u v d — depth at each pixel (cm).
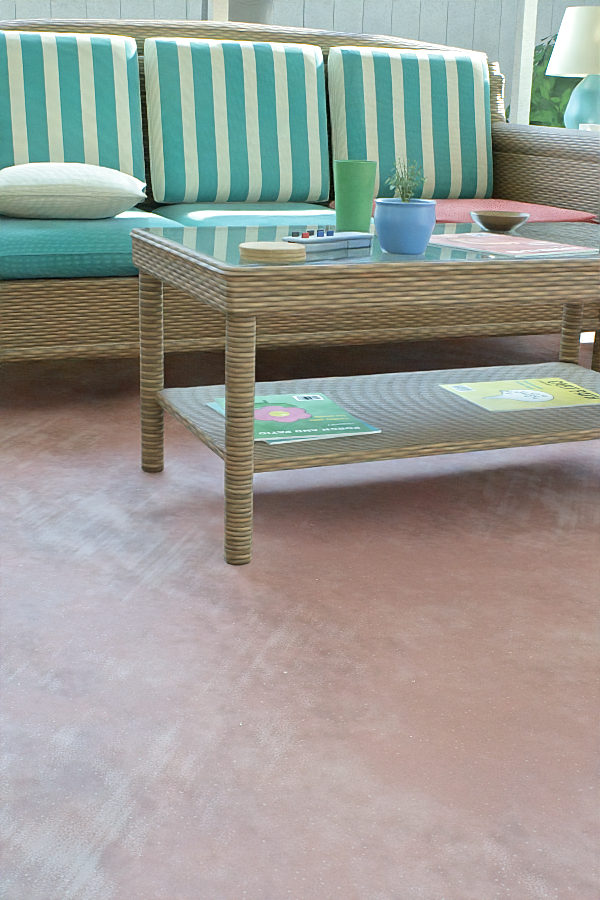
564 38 353.1
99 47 296.7
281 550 184.5
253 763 124.5
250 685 141.3
